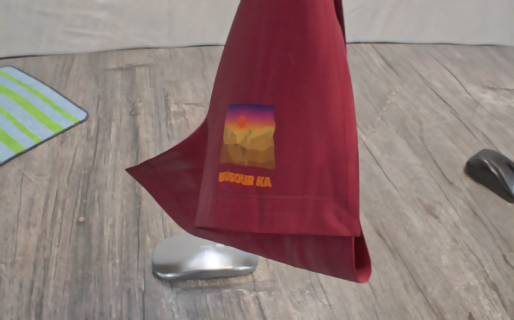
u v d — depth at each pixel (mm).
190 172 397
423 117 846
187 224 444
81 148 675
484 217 661
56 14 830
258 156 283
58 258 525
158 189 418
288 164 276
